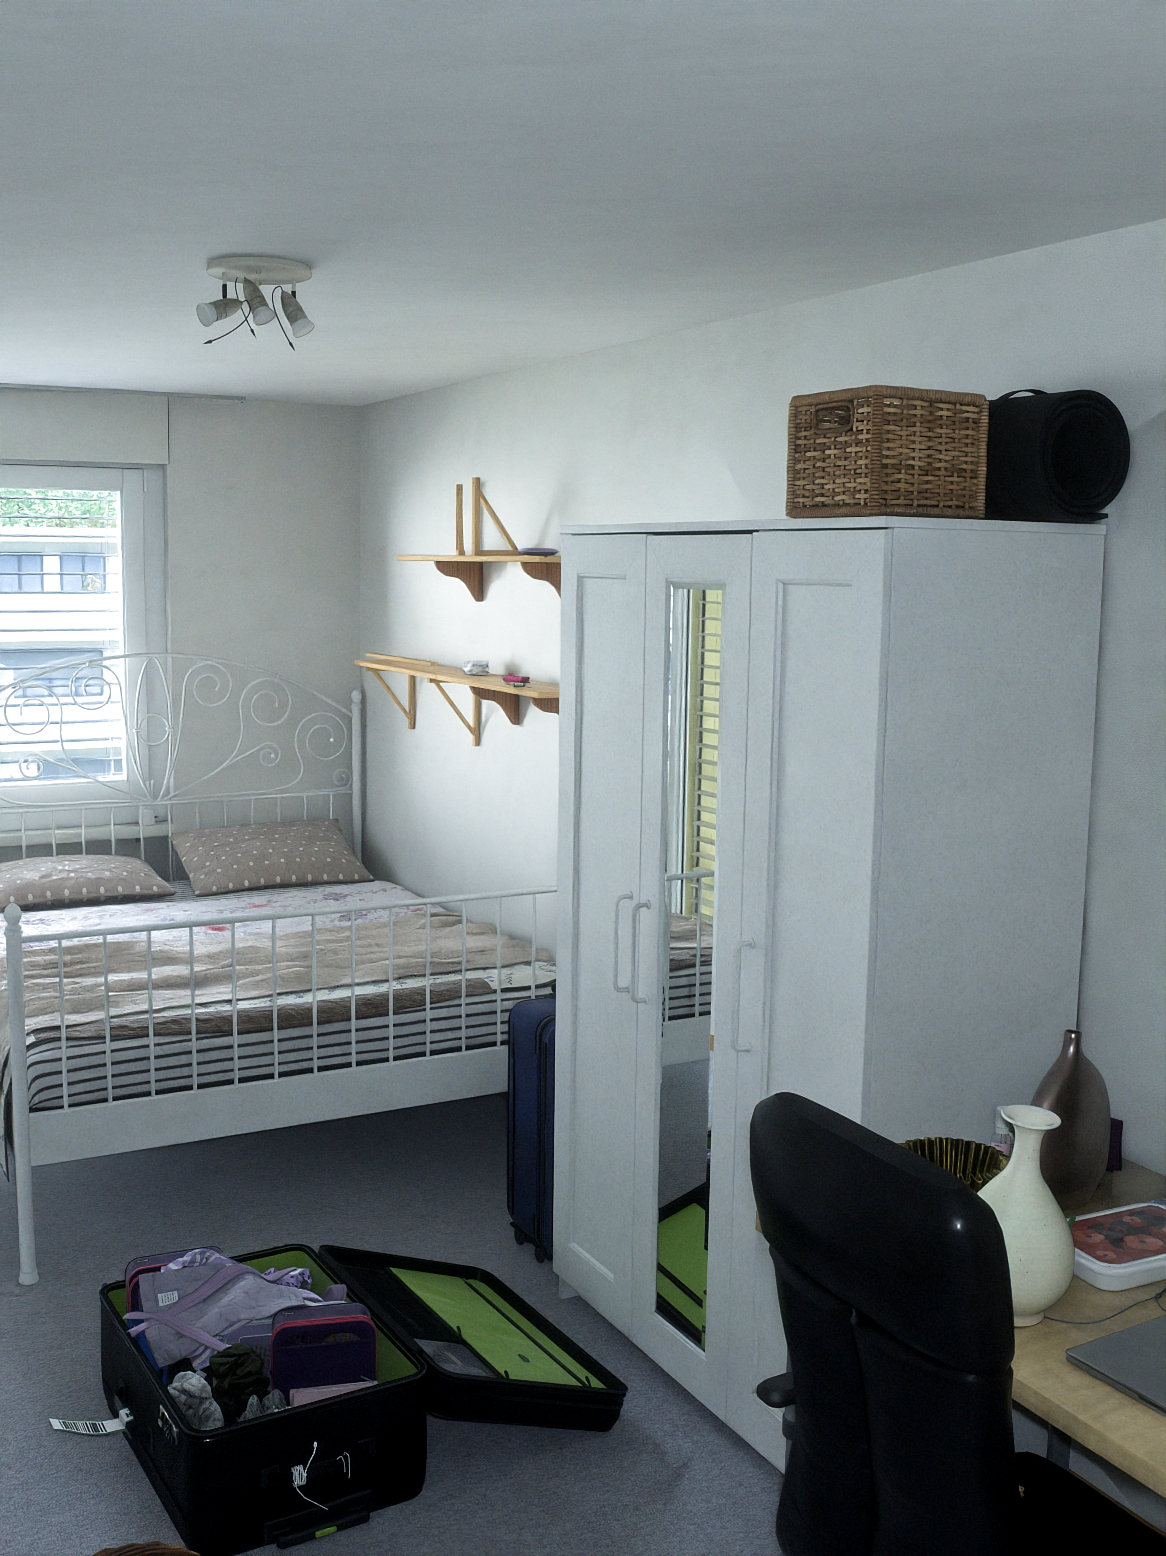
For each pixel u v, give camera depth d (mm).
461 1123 5044
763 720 2911
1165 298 2676
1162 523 2711
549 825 4887
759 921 2957
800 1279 1969
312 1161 4702
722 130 2185
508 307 3746
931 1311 1707
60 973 3818
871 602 2613
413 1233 4206
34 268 3281
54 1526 2880
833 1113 1938
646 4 1690
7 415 5555
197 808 6019
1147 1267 2306
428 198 2623
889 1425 1829
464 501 5336
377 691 6168
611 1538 2881
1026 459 2655
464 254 3103
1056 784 2830
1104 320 2801
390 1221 4281
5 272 3327
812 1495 2020
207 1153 4749
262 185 2540
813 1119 1916
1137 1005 2817
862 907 2677
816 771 2787
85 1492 2991
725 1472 3100
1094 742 2879
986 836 2764
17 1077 3786
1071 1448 3011
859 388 2590
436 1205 4393
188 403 5867
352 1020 4205
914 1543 1840
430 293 3562
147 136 2244
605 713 3464
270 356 4696
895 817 2659
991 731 2739
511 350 4508
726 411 3897
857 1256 1786
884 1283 1755
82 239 2979
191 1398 2874
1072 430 2782
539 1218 3959
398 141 2265
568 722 3607
